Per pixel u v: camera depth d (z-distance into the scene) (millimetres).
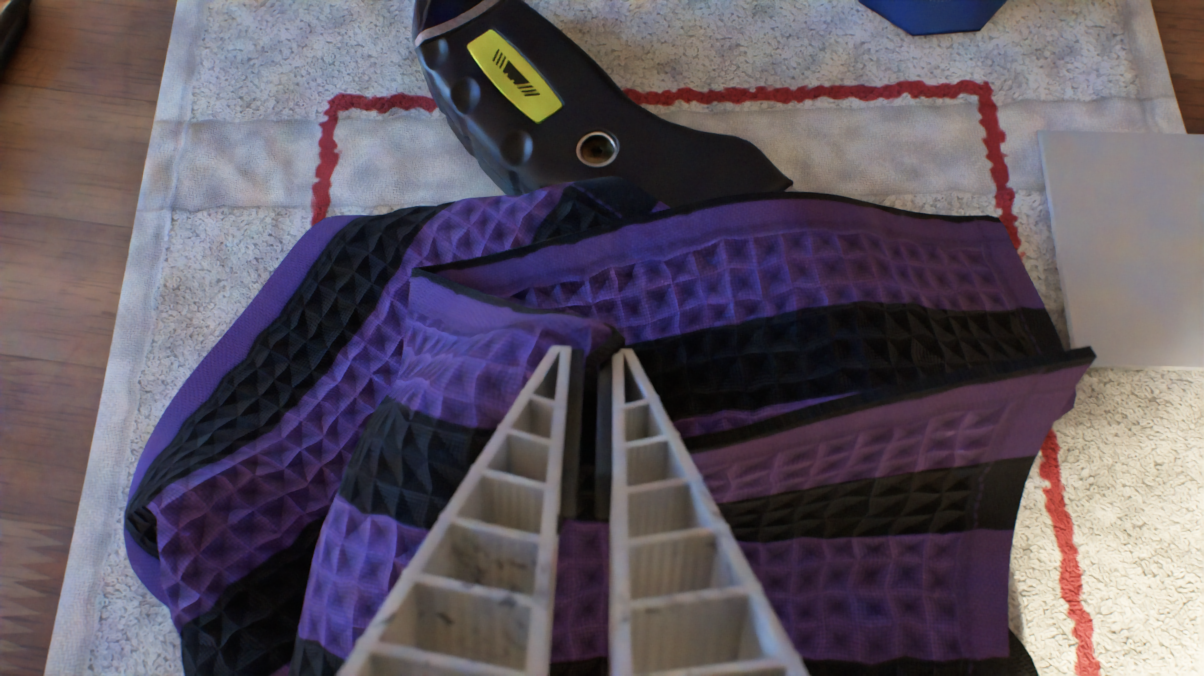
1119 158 241
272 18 271
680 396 212
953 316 213
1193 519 211
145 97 268
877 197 243
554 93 230
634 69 260
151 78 271
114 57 274
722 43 262
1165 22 264
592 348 137
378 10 270
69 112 267
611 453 113
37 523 225
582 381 134
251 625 194
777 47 261
